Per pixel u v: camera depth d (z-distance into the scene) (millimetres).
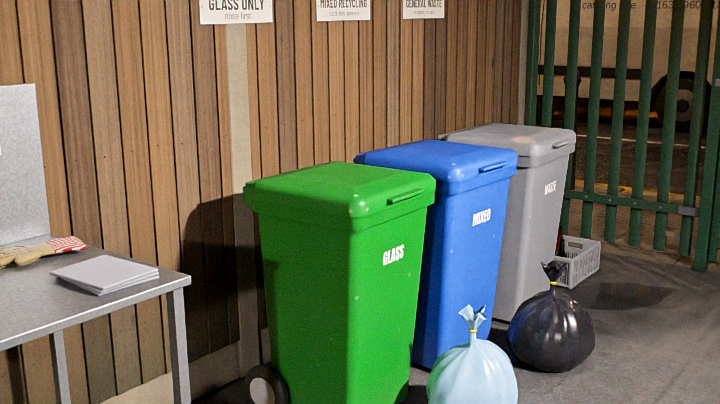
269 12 2967
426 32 3837
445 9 3957
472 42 4209
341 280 2499
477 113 4354
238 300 3059
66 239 2084
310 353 2669
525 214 3450
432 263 3026
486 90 4398
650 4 4289
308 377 2705
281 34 3040
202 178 2821
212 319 2960
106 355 2601
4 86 2061
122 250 2593
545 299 3191
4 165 2092
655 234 4531
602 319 3697
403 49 3704
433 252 3010
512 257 3537
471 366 2660
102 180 2488
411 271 2745
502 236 3541
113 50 2461
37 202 2185
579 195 4745
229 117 2887
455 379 2641
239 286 3048
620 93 4492
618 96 4499
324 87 3295
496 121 4550
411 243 2704
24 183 2146
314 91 3238
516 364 3240
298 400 2766
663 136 4394
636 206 4541
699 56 4190
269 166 3093
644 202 4507
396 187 2547
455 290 3058
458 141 3536
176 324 1872
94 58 2404
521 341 3163
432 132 4021
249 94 2953
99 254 2034
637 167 4514
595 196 4683
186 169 2760
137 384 2723
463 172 2872
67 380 2302
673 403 2902
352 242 2440
